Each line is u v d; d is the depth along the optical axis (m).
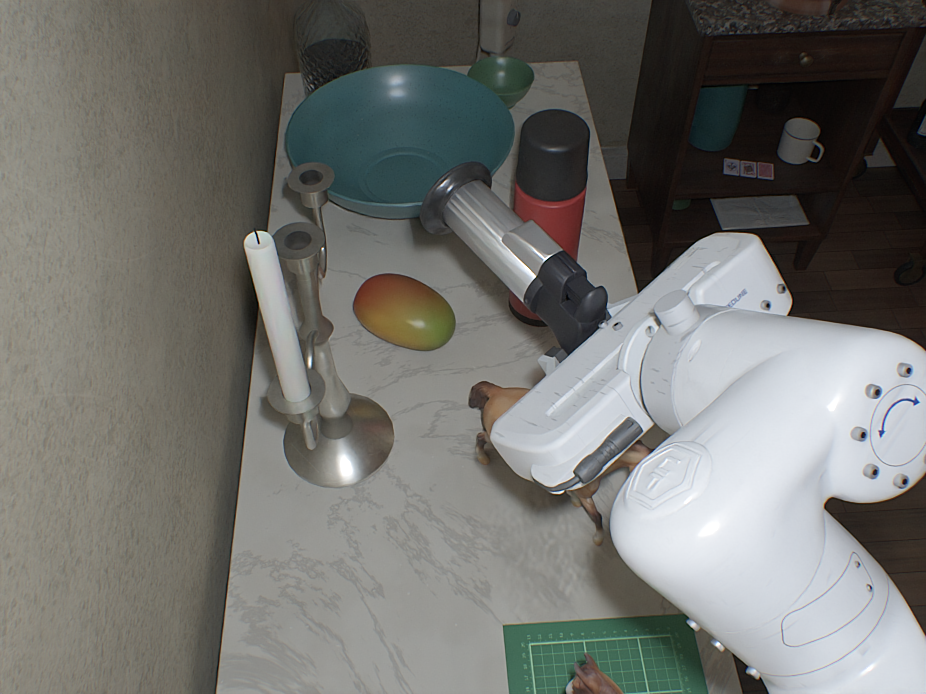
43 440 0.512
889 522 1.846
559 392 0.517
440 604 0.834
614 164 2.509
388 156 1.245
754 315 0.427
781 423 0.353
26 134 0.512
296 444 0.930
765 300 0.511
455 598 0.837
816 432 0.349
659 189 2.137
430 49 2.205
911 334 2.173
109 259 0.635
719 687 0.783
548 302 0.581
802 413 0.353
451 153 1.230
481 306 1.074
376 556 0.865
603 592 0.840
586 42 2.218
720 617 0.355
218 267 0.966
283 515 0.895
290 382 0.648
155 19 0.780
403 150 1.249
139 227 0.706
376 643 0.810
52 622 0.511
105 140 0.640
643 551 0.348
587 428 0.479
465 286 1.096
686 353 0.436
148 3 0.762
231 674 0.793
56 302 0.541
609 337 0.536
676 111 1.962
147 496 0.690
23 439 0.488
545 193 0.892
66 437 0.545
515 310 1.049
